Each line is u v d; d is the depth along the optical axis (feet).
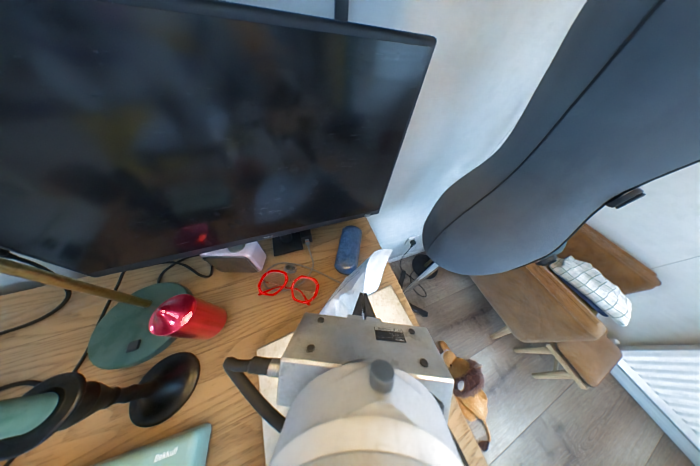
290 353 0.413
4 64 0.364
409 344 0.486
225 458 0.887
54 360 1.023
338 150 0.809
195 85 0.486
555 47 1.387
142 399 0.920
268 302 1.346
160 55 0.426
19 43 0.353
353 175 0.965
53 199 0.568
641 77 0.508
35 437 0.534
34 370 0.990
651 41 0.468
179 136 0.560
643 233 2.818
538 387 3.162
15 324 1.098
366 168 0.959
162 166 0.607
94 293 0.912
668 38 0.449
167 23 0.396
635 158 0.648
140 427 0.914
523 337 2.835
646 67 0.494
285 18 0.454
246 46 0.464
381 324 0.555
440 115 1.497
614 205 0.875
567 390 3.189
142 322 1.124
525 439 2.732
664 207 2.609
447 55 1.146
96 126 0.479
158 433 0.909
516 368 3.300
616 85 0.547
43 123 0.442
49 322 1.123
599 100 0.587
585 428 2.899
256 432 0.950
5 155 0.460
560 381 3.260
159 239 0.831
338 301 1.050
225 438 0.925
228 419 0.966
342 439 0.208
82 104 0.441
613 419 3.016
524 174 0.877
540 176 0.835
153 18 0.385
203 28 0.418
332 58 0.547
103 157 0.533
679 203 2.499
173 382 0.977
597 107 0.598
